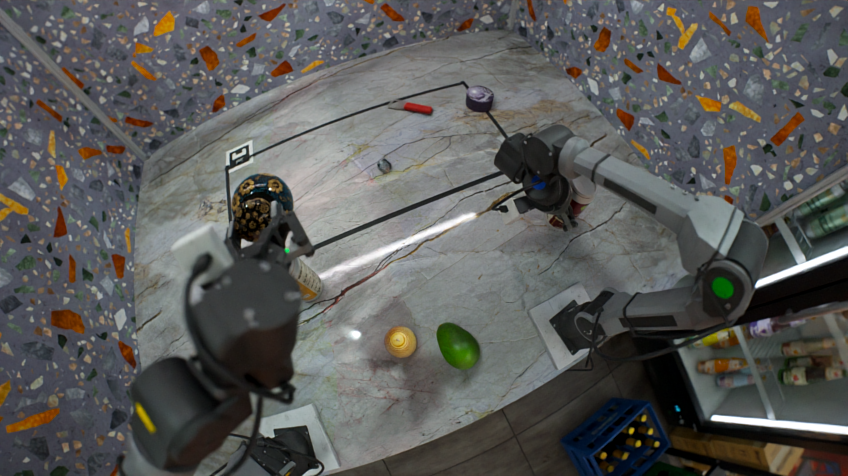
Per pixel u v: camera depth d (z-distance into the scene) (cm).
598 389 122.1
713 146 50.4
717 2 32.6
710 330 19.6
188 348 55.5
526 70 92.3
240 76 78.9
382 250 65.8
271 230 29.3
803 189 30.7
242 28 65.2
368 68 92.1
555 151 34.5
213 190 73.2
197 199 72.2
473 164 74.8
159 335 56.1
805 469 51.8
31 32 27.3
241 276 16.7
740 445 63.2
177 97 71.2
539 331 56.8
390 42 94.2
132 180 71.4
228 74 75.8
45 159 35.8
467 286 62.5
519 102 84.9
